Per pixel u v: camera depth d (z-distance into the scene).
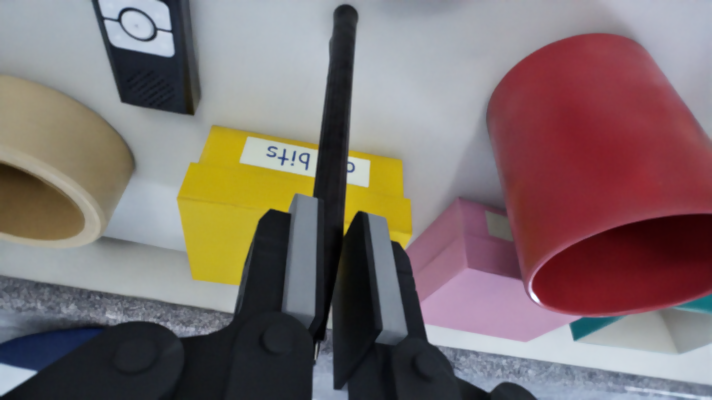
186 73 0.185
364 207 0.213
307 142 0.236
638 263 0.187
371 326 0.076
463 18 0.176
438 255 0.269
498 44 0.186
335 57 0.149
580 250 0.200
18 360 0.322
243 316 0.070
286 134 0.232
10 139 0.184
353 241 0.101
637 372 0.472
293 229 0.087
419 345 0.074
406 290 0.091
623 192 0.129
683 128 0.142
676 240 0.178
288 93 0.209
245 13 0.176
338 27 0.162
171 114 0.221
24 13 0.178
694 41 0.182
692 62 0.190
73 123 0.207
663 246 0.182
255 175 0.209
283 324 0.066
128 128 0.230
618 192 0.130
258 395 0.055
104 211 0.221
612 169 0.135
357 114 0.219
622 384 0.439
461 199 0.272
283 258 0.085
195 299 0.345
